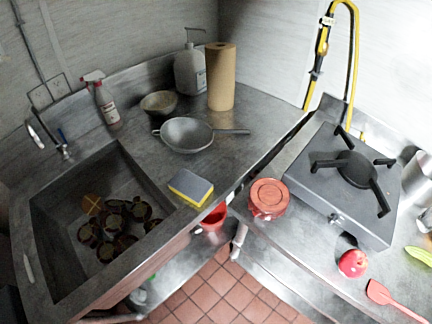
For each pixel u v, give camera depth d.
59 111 0.580
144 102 0.775
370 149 0.526
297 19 0.653
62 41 0.466
